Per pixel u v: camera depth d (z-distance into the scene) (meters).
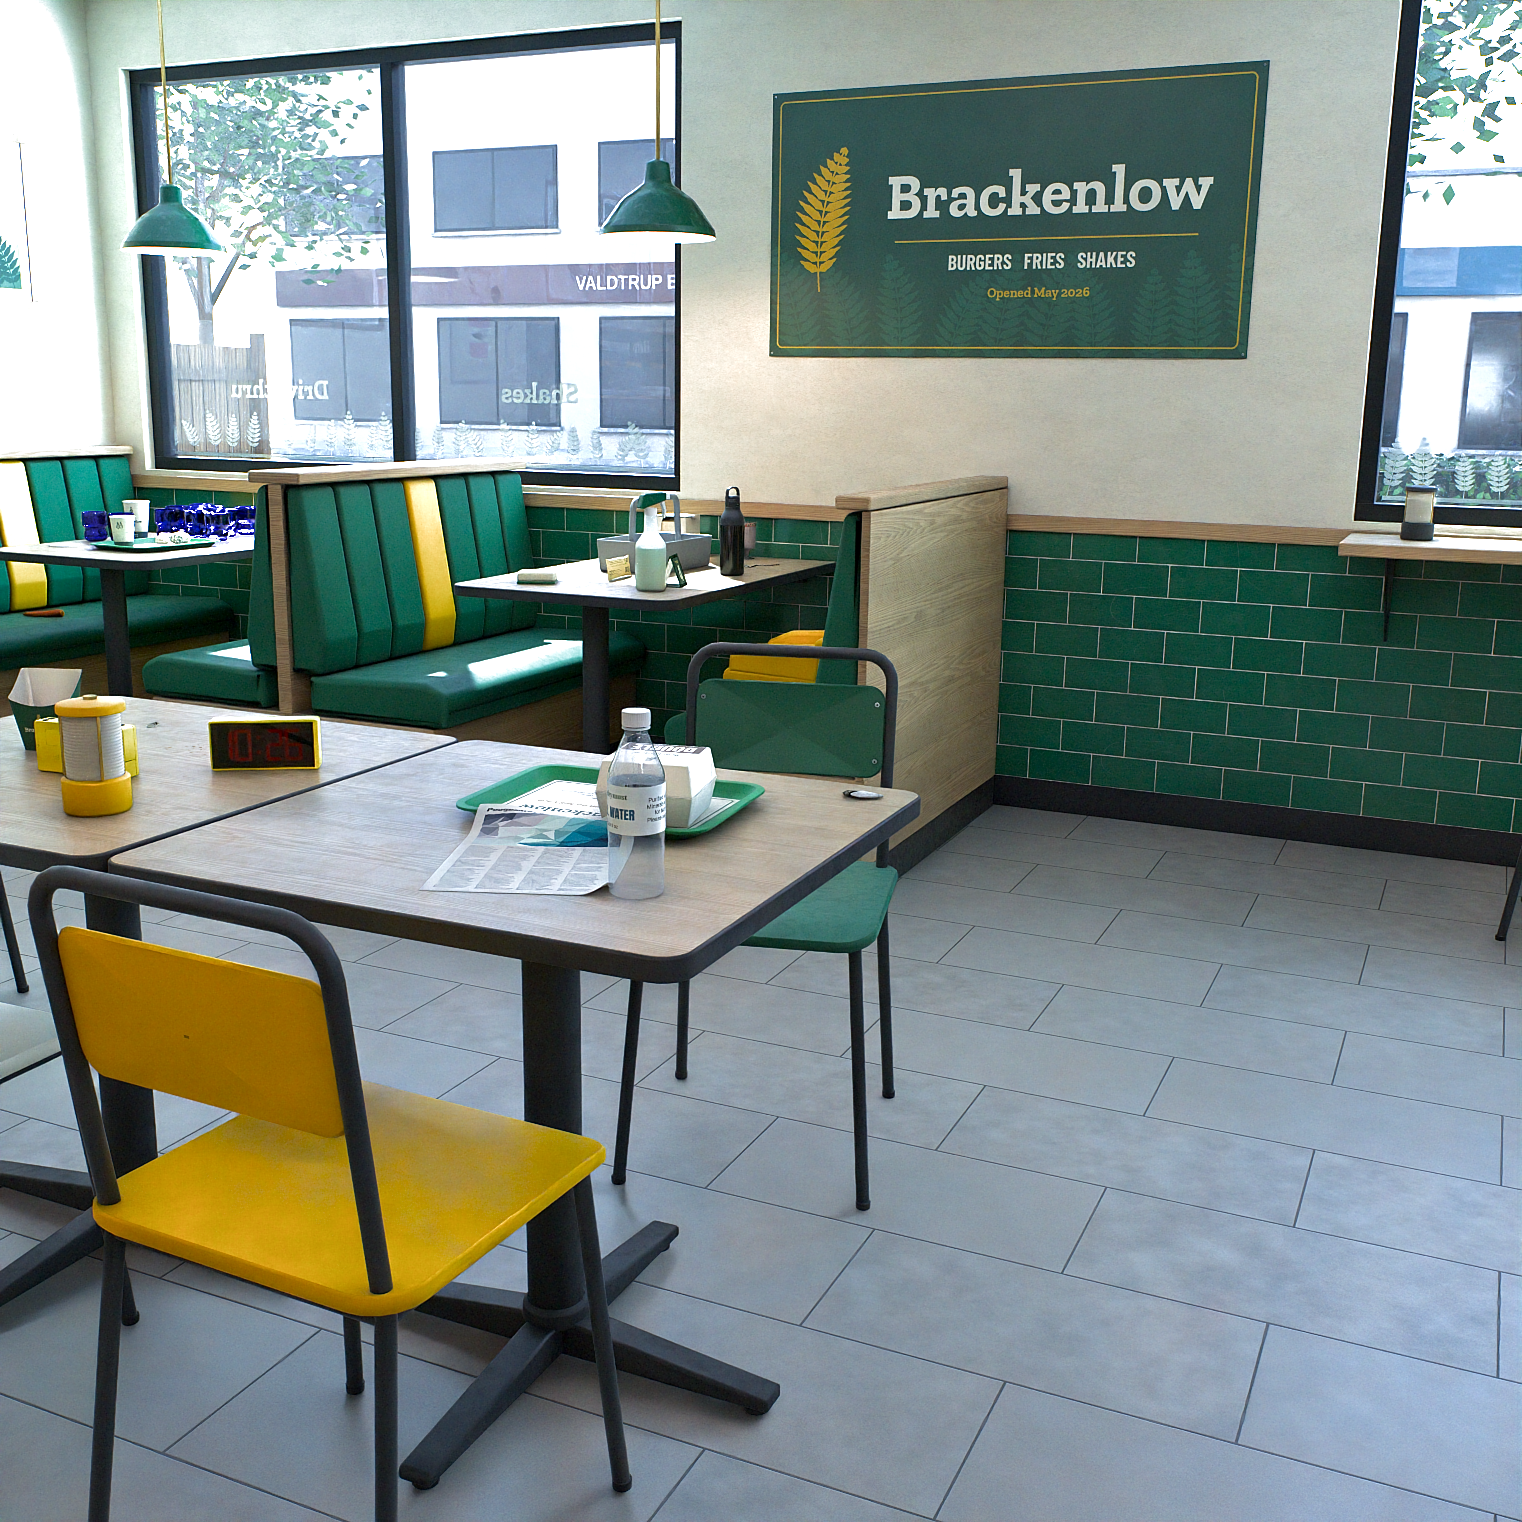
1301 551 4.638
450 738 2.534
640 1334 2.158
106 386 6.384
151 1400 2.090
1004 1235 2.529
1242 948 3.860
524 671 4.927
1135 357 4.730
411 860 1.880
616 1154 2.667
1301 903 4.210
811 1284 2.383
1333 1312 2.329
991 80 4.751
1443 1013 3.469
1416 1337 2.269
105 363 6.368
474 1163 1.771
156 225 5.265
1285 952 3.837
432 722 4.571
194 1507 1.892
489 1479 1.948
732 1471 1.968
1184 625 4.817
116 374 6.387
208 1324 2.260
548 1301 2.154
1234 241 4.556
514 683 4.850
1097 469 4.845
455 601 5.284
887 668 2.850
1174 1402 2.115
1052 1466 1.986
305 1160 1.776
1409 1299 2.365
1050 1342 2.245
